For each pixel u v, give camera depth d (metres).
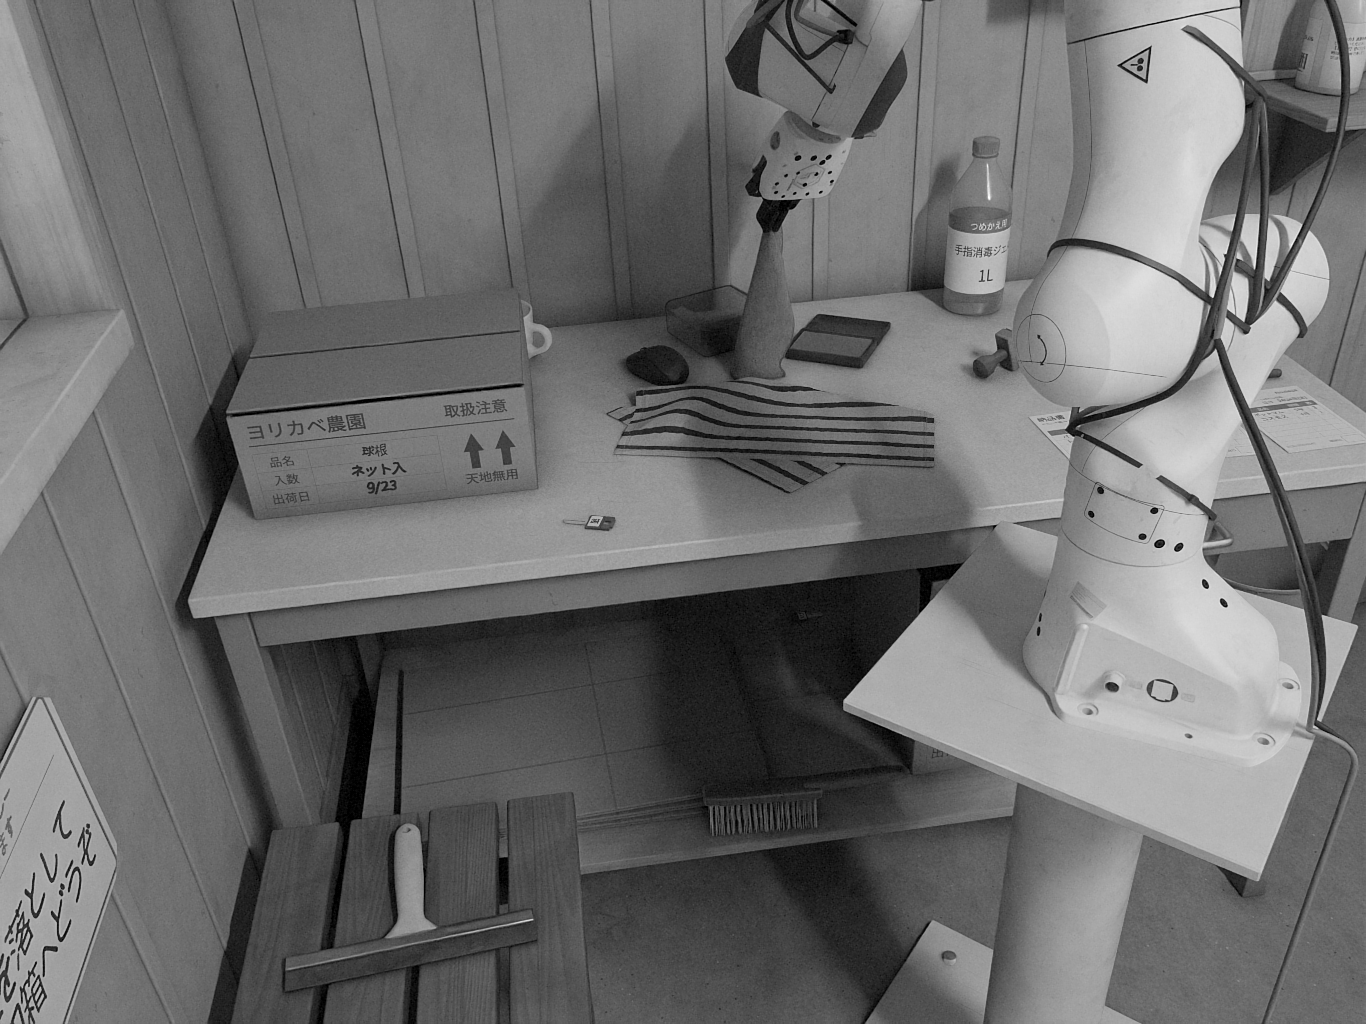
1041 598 1.124
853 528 1.264
